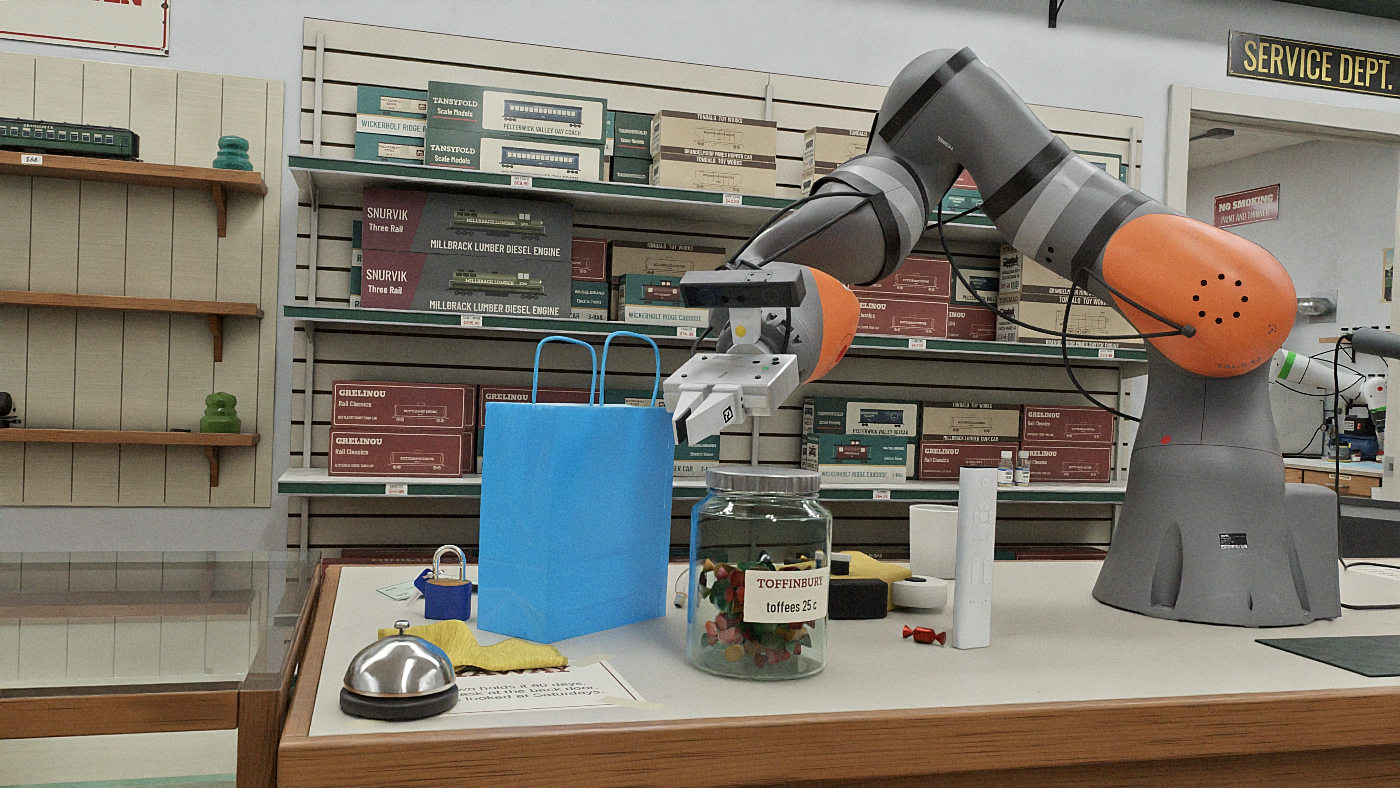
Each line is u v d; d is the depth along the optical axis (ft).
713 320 4.044
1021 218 4.466
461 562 3.632
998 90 4.448
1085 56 10.816
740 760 2.648
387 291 8.308
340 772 2.401
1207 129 21.121
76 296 7.995
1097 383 10.906
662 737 2.594
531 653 3.175
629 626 3.635
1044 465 10.384
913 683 3.065
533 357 9.409
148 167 8.097
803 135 10.006
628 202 8.897
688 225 9.741
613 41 9.562
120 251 8.539
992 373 10.590
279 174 8.831
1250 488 4.107
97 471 8.540
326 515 9.017
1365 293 20.352
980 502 3.495
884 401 9.913
